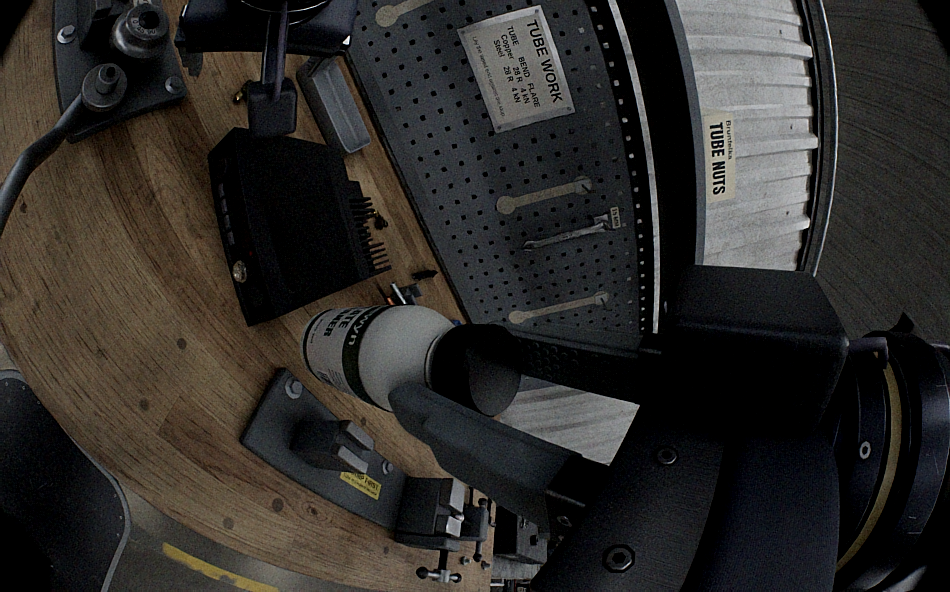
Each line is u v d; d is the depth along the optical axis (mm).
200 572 405
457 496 360
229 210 211
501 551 703
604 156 543
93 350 86
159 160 148
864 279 1297
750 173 543
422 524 318
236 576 518
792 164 493
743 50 361
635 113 481
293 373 274
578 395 1069
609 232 640
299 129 339
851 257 1456
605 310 770
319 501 244
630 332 876
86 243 86
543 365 120
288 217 250
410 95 504
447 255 713
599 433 1285
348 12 127
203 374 176
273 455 207
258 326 245
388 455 382
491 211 640
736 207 604
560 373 115
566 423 1234
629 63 467
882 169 771
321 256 288
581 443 1351
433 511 330
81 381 70
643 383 93
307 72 210
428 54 454
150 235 144
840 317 1724
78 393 66
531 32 414
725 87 441
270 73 98
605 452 1417
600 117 498
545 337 117
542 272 719
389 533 320
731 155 373
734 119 475
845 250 1537
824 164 1564
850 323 1552
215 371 188
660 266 677
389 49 448
